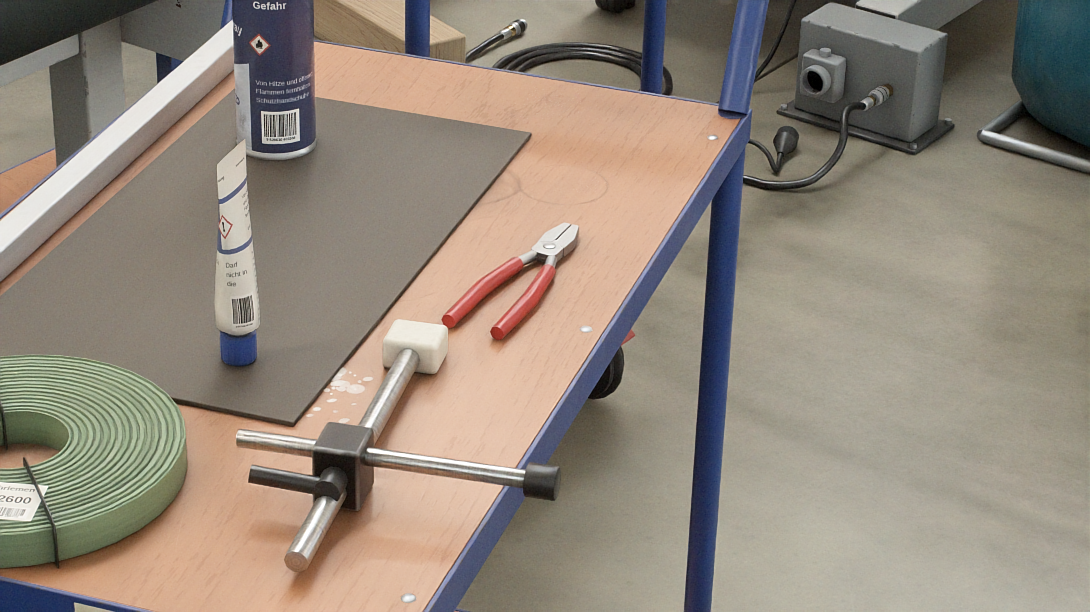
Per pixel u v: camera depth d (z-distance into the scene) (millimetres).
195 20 2648
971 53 4311
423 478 1590
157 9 2677
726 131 2078
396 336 1704
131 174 1974
